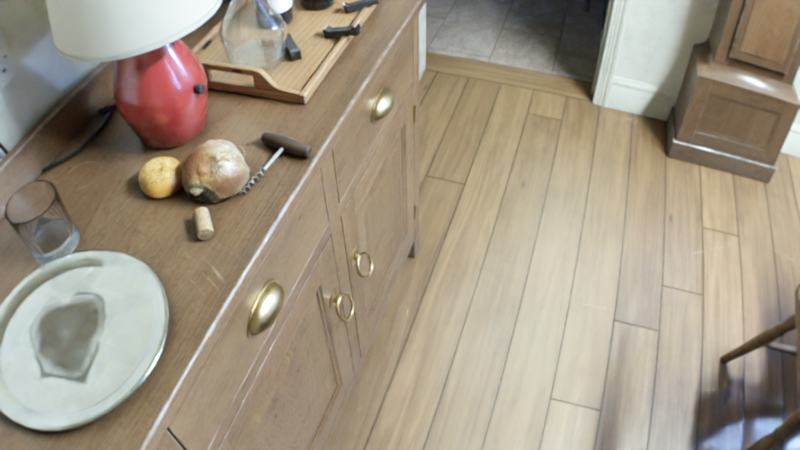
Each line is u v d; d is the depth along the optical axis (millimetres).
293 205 850
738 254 1879
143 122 856
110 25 679
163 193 837
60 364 656
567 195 2085
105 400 623
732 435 1455
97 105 994
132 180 878
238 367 840
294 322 1019
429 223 2015
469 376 1633
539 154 2233
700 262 1864
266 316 850
